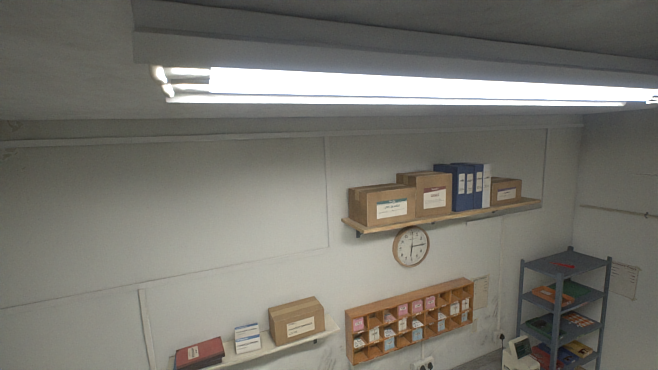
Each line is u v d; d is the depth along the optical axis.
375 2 0.315
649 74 0.550
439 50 0.415
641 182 2.428
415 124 2.048
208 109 1.179
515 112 2.111
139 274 1.516
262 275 1.767
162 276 1.559
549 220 2.761
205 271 1.626
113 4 0.296
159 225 1.523
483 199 2.017
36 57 0.449
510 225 2.560
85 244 1.412
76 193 1.374
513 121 2.411
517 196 2.157
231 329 1.737
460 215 1.911
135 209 1.473
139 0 0.278
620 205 2.567
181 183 1.537
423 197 1.831
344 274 1.984
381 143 1.963
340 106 1.271
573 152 2.767
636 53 0.580
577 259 2.671
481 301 2.542
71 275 1.407
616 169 2.568
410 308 2.115
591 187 2.749
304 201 1.809
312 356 1.971
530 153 2.540
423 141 2.092
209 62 0.257
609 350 2.744
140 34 0.243
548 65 0.451
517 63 0.415
